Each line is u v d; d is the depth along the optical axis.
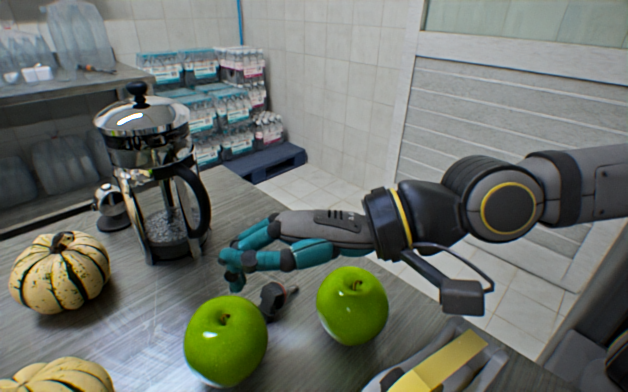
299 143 2.536
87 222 0.506
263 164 2.190
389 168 1.906
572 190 0.224
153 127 0.335
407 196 0.241
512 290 1.415
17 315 0.350
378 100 1.858
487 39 1.301
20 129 1.785
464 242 1.707
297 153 2.392
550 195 0.228
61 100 1.878
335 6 1.847
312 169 2.434
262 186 2.190
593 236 1.262
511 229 0.225
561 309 1.323
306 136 2.444
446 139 1.597
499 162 0.232
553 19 1.163
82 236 0.378
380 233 0.239
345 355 0.322
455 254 0.222
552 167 0.230
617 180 0.222
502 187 0.220
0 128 1.718
